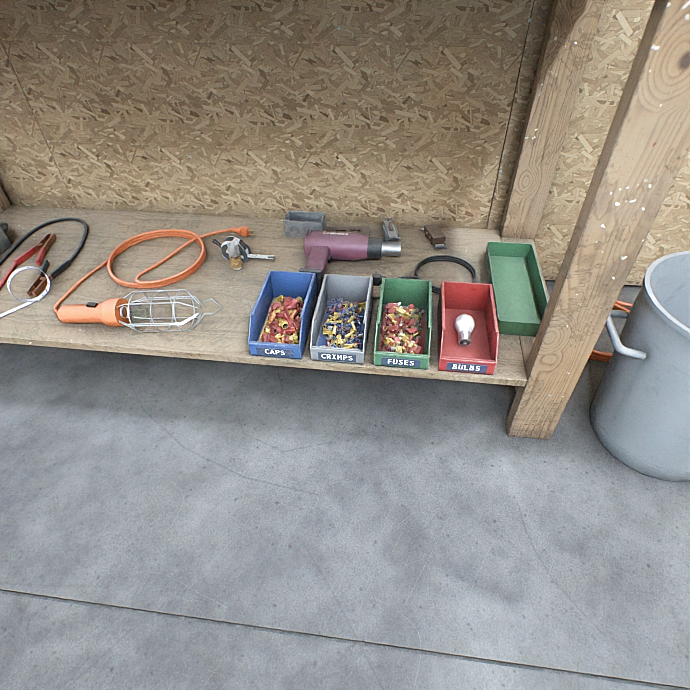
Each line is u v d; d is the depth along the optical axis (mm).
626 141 593
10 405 1120
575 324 800
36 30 1121
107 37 1112
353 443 1027
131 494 950
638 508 910
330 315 1032
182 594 815
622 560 842
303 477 970
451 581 822
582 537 872
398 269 1173
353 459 998
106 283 1154
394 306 1045
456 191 1261
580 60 972
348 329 995
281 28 1054
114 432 1059
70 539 887
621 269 717
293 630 772
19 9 1095
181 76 1150
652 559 842
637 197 639
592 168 1175
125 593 818
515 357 952
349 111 1156
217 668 737
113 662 745
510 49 1026
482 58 1044
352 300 1077
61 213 1406
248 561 852
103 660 747
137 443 1037
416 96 1114
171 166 1317
